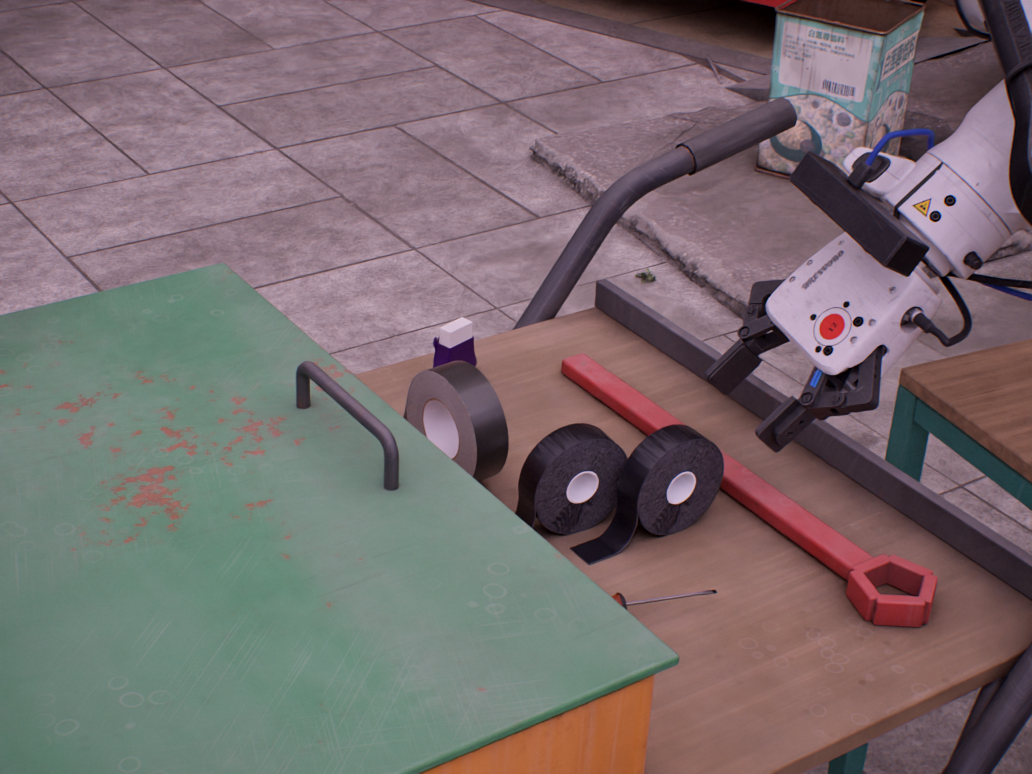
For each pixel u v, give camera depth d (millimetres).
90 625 1000
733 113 3879
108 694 949
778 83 3490
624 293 1636
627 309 1626
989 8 1211
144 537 1077
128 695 949
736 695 1181
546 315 1646
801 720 1161
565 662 988
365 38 4356
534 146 3706
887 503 1394
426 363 1562
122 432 1182
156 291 1364
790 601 1275
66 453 1157
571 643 1003
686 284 3229
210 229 3354
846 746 1156
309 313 3071
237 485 1131
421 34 4399
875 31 3330
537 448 1309
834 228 3364
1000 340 3086
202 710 941
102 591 1028
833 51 3395
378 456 1168
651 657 995
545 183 3611
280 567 1056
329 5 4573
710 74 4227
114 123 3803
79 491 1118
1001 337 3096
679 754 1128
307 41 4319
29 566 1047
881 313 1257
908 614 1247
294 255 3270
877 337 1258
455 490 1136
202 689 955
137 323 1317
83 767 899
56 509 1100
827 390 1292
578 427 1316
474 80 4125
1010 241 3377
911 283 1255
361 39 4348
